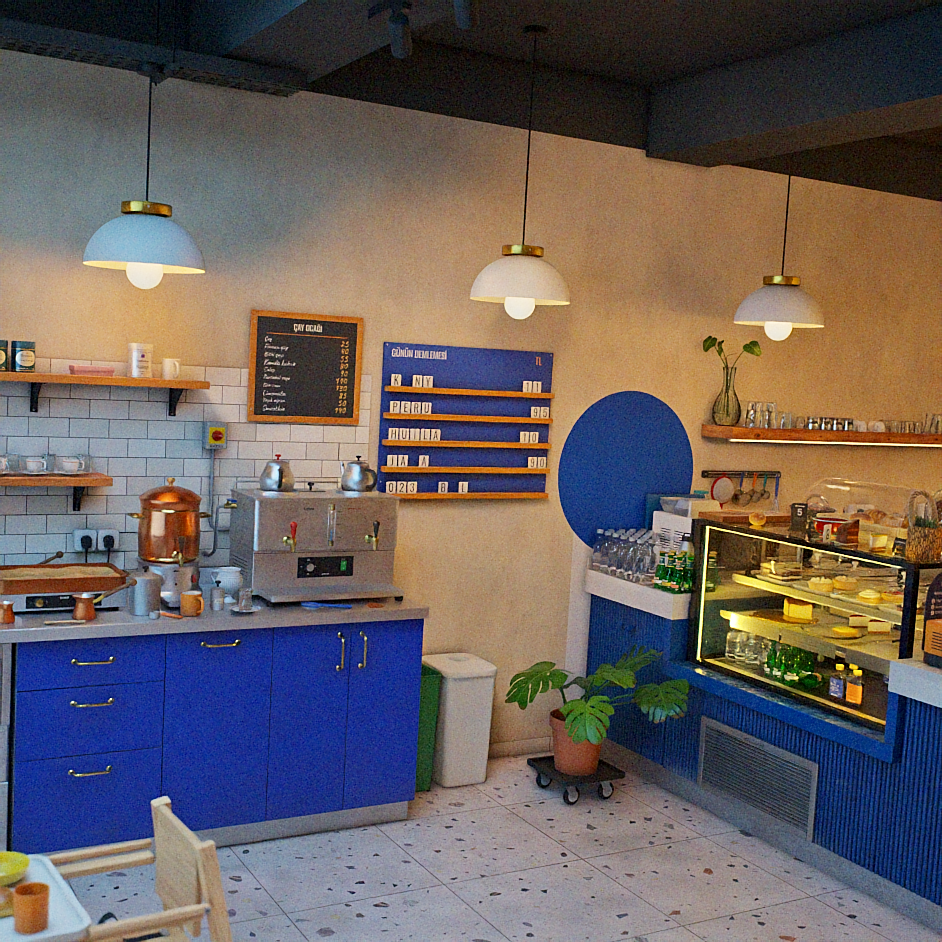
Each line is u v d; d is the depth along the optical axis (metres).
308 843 4.603
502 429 5.578
